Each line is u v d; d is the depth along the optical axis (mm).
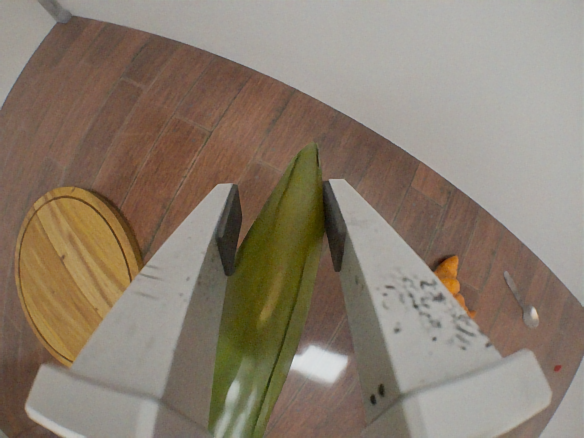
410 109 286
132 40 367
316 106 379
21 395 287
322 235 93
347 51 248
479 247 384
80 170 345
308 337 355
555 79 118
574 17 64
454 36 156
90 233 322
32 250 308
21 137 336
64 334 303
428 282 50
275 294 80
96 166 348
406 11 161
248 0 227
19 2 214
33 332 312
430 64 202
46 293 306
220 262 75
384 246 62
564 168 183
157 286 51
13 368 294
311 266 87
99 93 356
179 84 367
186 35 345
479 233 386
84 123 351
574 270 322
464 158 306
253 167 366
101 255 321
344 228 73
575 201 203
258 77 376
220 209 80
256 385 74
